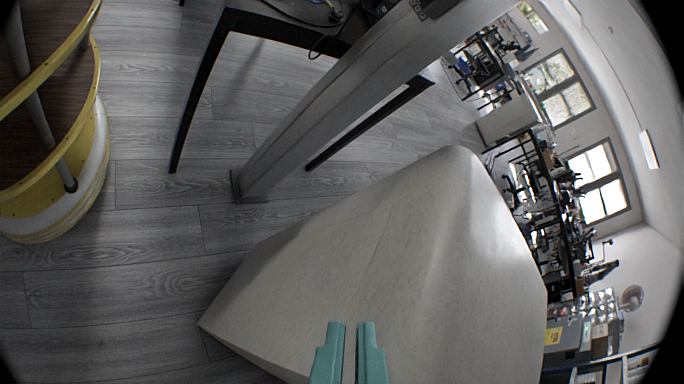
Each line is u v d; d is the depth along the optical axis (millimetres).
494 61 2878
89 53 451
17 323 382
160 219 859
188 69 1111
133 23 976
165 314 757
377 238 358
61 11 235
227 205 1038
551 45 4617
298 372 251
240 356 852
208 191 1008
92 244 675
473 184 349
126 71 911
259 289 558
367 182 1566
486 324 262
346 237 436
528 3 4823
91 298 613
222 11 388
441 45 450
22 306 421
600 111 3917
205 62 495
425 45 446
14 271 438
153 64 1003
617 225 3726
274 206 1163
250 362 863
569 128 4662
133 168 846
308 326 313
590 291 1961
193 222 933
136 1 1009
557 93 4765
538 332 392
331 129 709
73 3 252
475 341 238
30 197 439
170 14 1127
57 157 372
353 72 552
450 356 207
